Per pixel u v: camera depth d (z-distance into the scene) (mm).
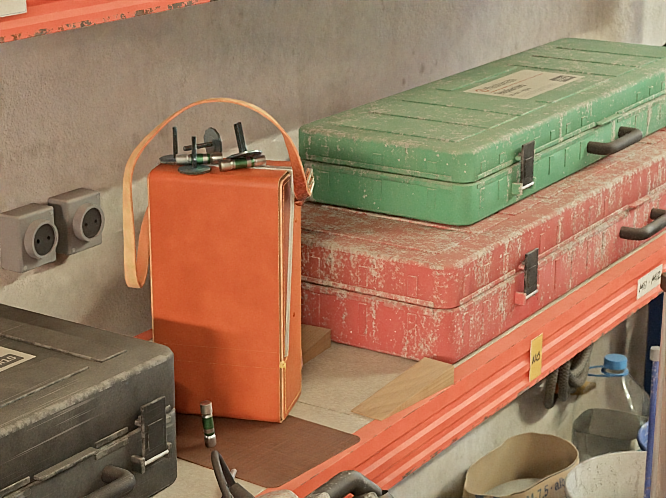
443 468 3170
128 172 1740
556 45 2851
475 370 1994
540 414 3548
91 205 2047
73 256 2108
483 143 2112
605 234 2357
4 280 2002
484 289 2034
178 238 1782
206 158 1784
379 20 2677
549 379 3400
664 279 1876
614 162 2458
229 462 1726
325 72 2560
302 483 1679
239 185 1747
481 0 2981
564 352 2240
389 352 2033
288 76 2472
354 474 1659
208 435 1757
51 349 1632
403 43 2759
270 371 1804
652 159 2490
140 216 2215
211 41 2288
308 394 1916
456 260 1978
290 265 1799
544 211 2196
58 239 2049
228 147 2367
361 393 1919
